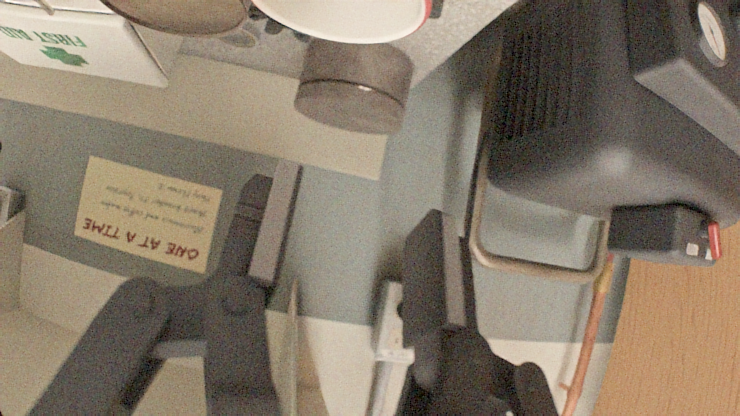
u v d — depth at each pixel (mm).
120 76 377
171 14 242
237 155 509
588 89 302
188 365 478
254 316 75
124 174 466
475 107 601
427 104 581
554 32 362
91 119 455
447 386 83
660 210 316
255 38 394
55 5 227
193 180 493
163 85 397
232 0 218
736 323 386
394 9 180
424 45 371
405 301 117
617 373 591
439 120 585
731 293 409
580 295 644
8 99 410
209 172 499
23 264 413
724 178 317
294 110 523
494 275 599
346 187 545
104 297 451
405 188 567
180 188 487
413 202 569
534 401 88
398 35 175
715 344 411
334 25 188
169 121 479
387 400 548
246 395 62
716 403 373
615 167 281
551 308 626
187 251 486
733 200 324
